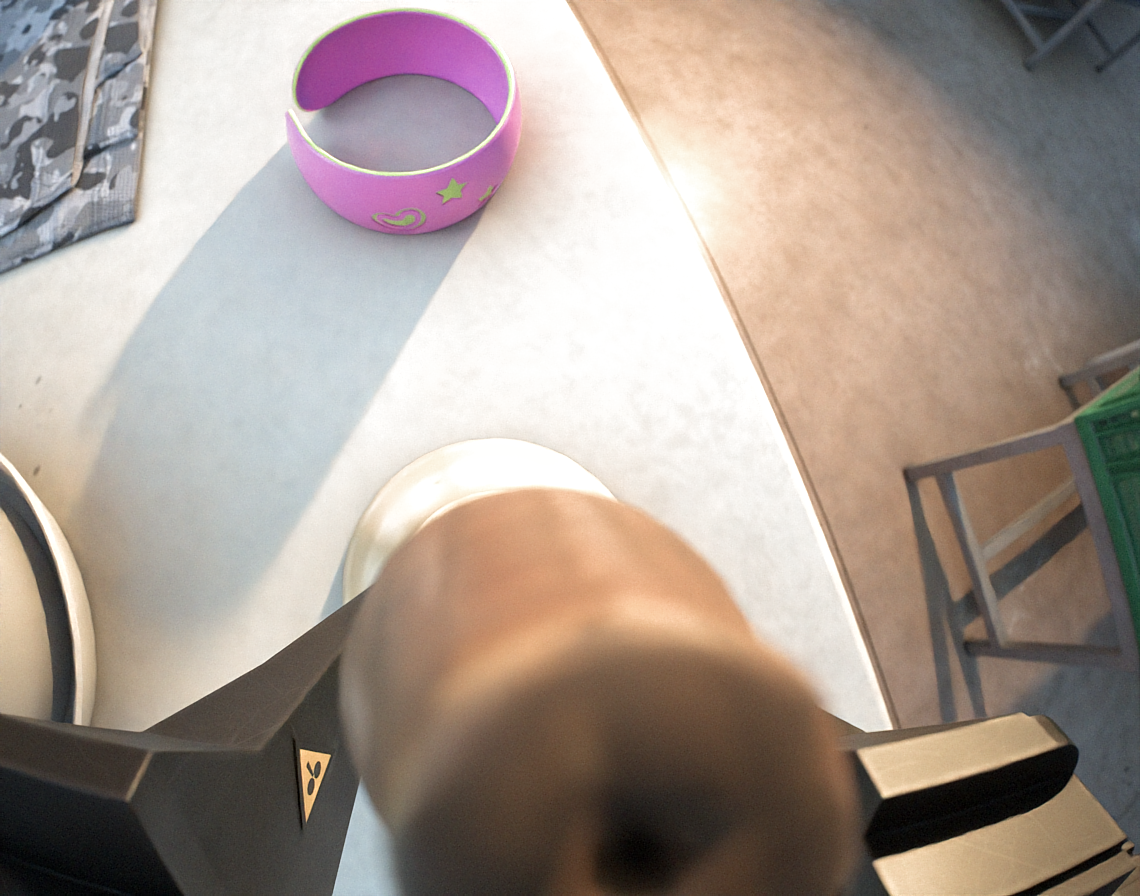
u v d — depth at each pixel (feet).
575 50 0.688
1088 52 5.386
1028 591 3.573
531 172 0.640
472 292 0.600
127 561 0.487
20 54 0.529
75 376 0.508
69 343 0.512
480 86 0.631
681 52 3.930
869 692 0.589
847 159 3.992
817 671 0.584
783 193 3.807
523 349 0.598
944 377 3.757
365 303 0.579
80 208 0.531
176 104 0.584
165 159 0.569
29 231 0.514
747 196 3.746
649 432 0.603
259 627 0.502
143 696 0.464
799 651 0.585
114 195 0.542
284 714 0.227
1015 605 3.531
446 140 0.631
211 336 0.544
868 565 3.385
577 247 0.630
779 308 3.613
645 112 3.749
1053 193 4.470
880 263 3.842
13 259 0.506
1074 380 3.849
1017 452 2.653
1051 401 3.935
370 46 0.587
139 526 0.496
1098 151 4.854
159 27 0.600
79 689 0.392
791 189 3.828
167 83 0.587
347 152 0.608
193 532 0.506
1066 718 3.450
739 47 4.048
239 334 0.550
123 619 0.475
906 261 3.895
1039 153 4.558
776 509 0.611
